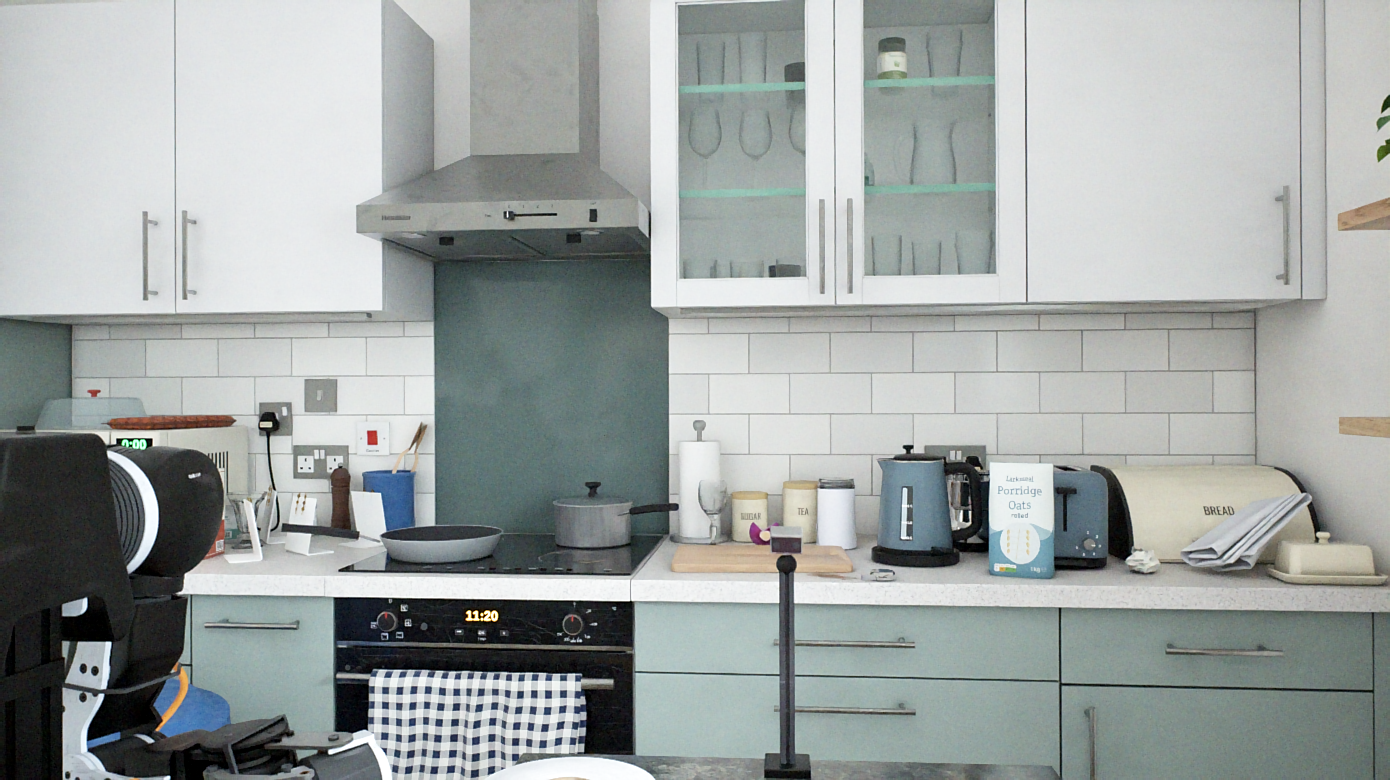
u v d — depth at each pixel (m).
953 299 2.140
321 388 2.597
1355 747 1.826
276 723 0.801
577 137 2.302
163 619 0.823
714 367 2.509
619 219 2.057
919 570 1.999
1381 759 1.823
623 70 2.543
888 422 2.469
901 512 2.061
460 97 2.582
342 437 2.599
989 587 1.850
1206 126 2.092
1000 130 2.131
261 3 2.285
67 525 0.682
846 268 2.161
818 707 1.876
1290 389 2.226
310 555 2.219
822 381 2.484
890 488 2.088
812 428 2.486
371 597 2.002
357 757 0.759
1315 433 2.121
